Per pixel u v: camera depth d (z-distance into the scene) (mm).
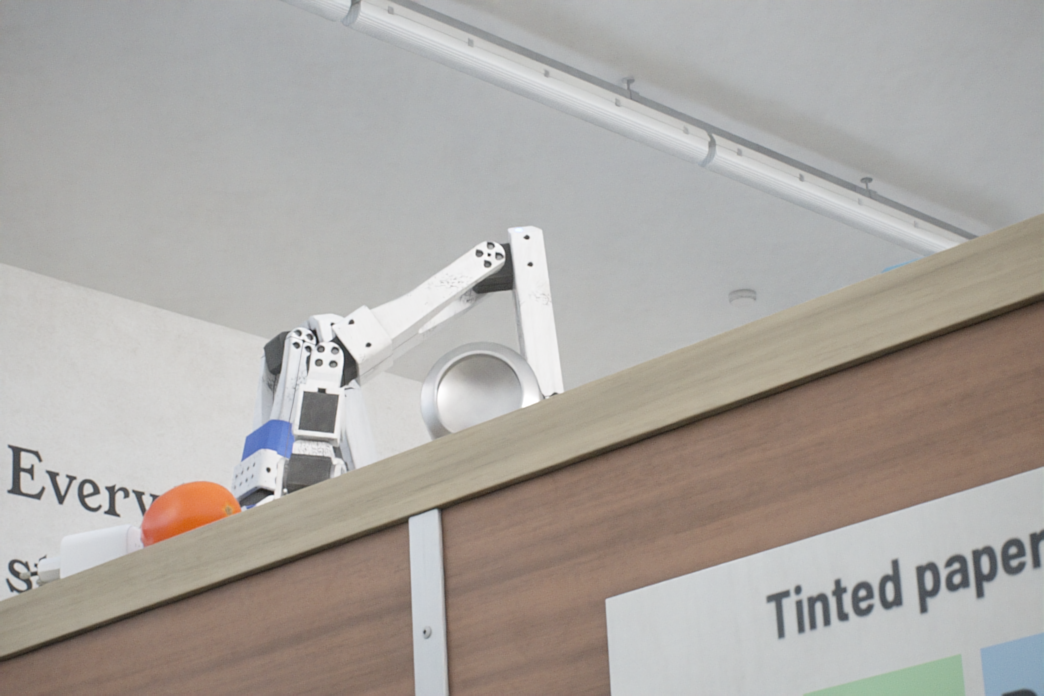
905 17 8337
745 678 1237
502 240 9856
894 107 8950
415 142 9022
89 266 9888
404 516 1424
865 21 8350
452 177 9306
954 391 1192
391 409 11075
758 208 9697
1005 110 9014
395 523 1434
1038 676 1123
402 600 1419
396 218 9616
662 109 8706
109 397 10008
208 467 10265
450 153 9119
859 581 1203
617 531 1319
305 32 8233
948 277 1200
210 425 10333
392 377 11133
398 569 1427
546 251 9976
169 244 9733
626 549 1313
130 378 10108
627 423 1322
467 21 8220
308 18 8148
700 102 8841
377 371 1899
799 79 8715
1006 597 1144
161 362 10243
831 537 1220
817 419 1245
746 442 1272
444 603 1395
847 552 1211
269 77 8509
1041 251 1167
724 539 1269
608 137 9062
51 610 1633
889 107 8948
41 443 9717
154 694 1553
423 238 9801
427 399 1464
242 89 8579
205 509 1598
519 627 1353
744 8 8229
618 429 1326
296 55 8375
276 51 8342
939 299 1201
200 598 1541
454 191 9419
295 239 9749
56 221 9486
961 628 1157
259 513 1510
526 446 1369
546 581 1347
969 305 1189
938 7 8284
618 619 1302
